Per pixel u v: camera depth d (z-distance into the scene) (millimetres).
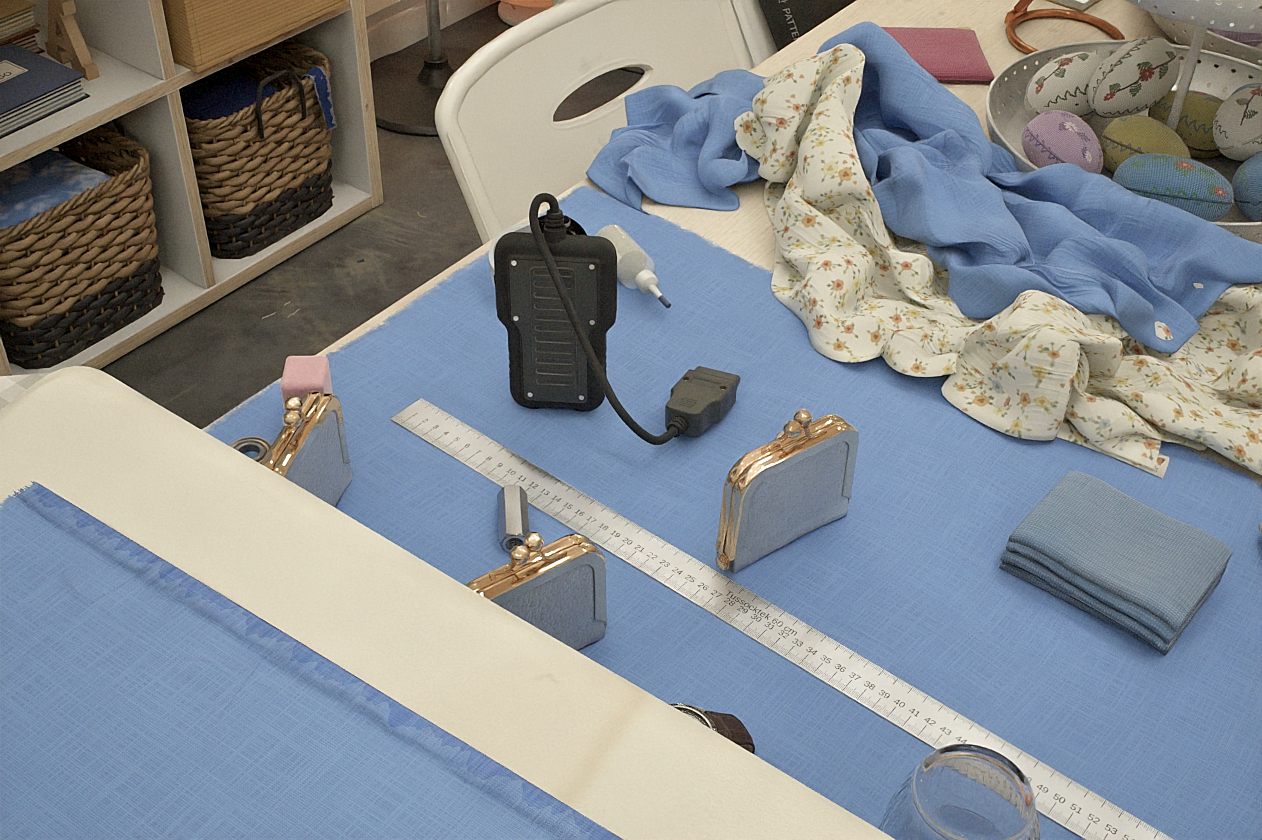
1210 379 1053
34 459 732
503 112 1358
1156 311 1081
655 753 603
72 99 2006
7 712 611
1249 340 1077
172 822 573
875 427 1011
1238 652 864
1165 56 1271
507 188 1361
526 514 920
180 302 2277
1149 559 877
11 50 2050
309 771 593
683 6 1513
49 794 581
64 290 2088
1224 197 1174
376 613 658
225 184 2270
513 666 635
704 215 1211
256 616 655
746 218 1210
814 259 1105
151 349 2240
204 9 2048
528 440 990
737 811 582
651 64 1490
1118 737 814
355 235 2494
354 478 956
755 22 1591
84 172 2143
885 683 837
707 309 1110
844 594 891
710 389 1000
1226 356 1082
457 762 597
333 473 917
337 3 2253
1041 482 973
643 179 1230
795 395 1035
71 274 2086
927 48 1423
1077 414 995
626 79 2952
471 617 658
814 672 842
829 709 823
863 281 1097
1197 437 984
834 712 822
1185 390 1008
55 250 2043
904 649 859
